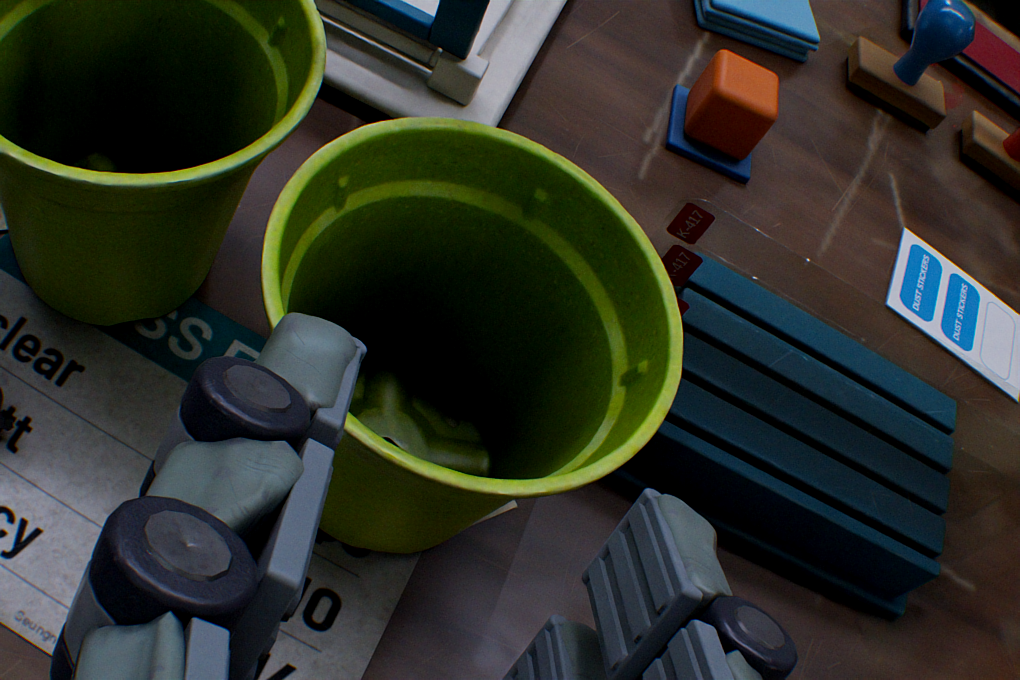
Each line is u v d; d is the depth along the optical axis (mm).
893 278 405
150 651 78
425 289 281
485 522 291
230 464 107
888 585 316
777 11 447
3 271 274
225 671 79
